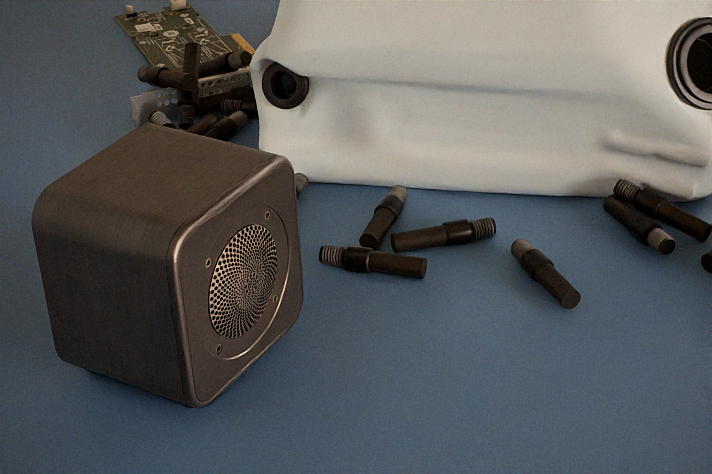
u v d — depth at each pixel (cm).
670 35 71.0
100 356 61.1
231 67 86.8
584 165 74.1
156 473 57.9
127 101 88.5
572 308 66.7
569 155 74.2
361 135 76.4
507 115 74.1
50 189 59.3
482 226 72.0
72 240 58.3
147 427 60.5
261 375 63.3
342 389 62.2
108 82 91.1
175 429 60.3
